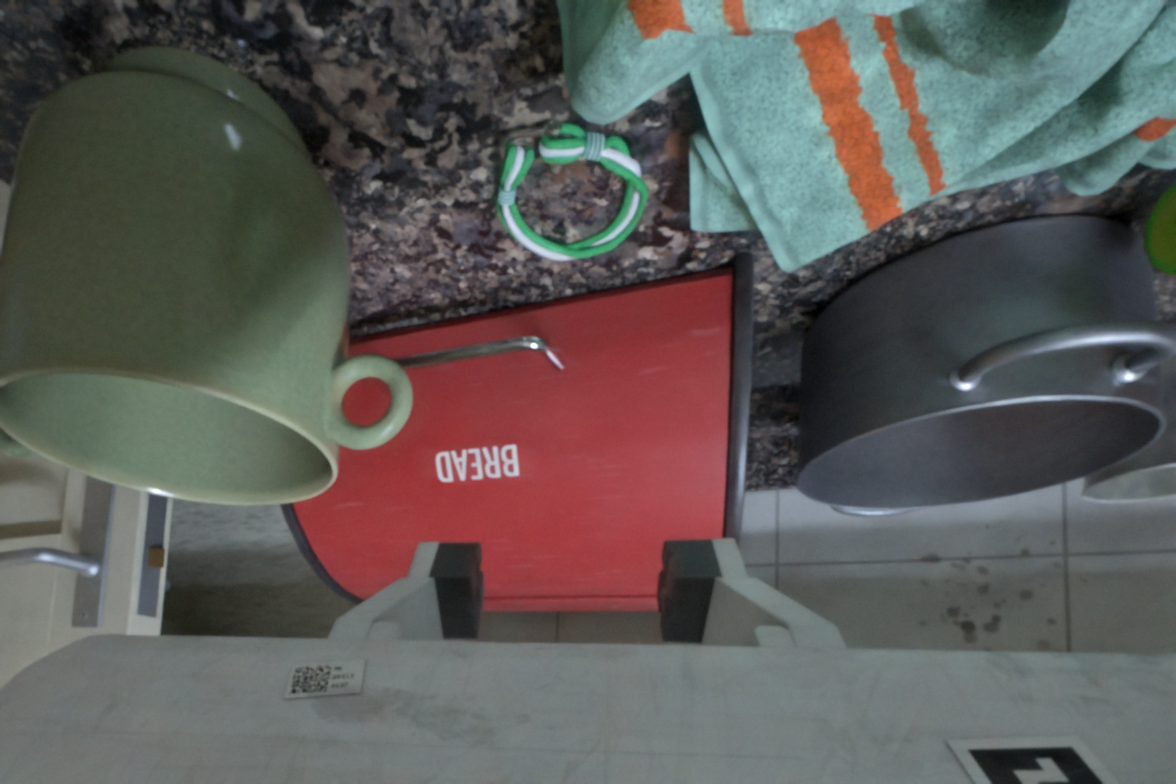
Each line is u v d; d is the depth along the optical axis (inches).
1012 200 12.20
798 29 7.62
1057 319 12.07
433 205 13.09
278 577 31.71
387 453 17.79
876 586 21.09
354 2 9.37
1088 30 7.20
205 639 4.50
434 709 3.70
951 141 9.31
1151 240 11.63
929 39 8.70
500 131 11.33
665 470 15.55
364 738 3.59
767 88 9.52
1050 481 16.06
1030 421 16.55
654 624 23.82
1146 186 11.74
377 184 12.63
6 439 12.14
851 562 21.46
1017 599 19.57
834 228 10.59
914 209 12.53
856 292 14.40
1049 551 19.39
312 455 13.45
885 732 3.23
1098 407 15.04
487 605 22.94
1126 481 17.30
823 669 3.60
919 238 13.26
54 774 3.64
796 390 19.53
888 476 18.45
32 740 3.87
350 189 12.79
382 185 12.65
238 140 9.49
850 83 9.27
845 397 14.40
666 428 15.08
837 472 18.40
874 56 9.04
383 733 3.60
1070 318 12.04
